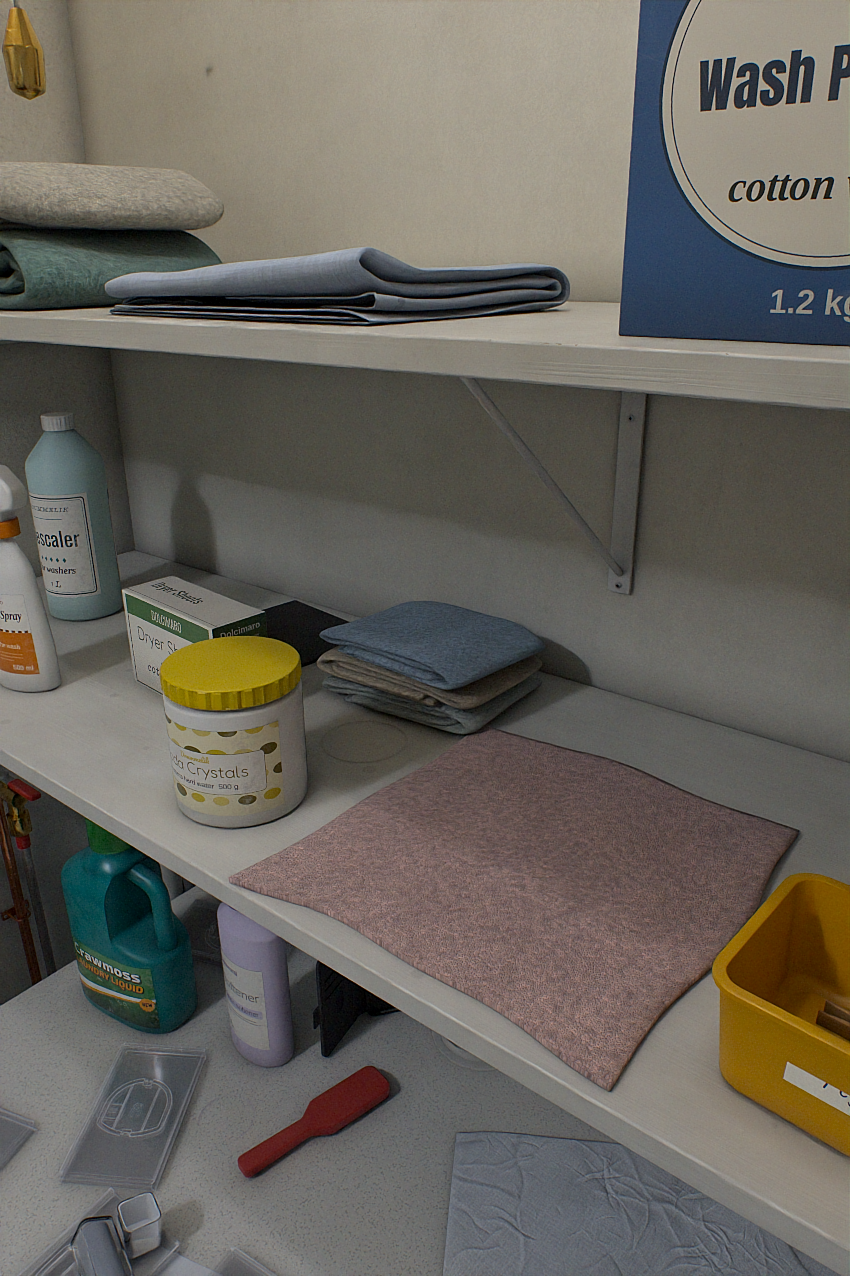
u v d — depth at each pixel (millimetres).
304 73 961
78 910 1107
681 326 448
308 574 1199
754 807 749
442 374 480
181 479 1308
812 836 711
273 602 1207
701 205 424
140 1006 1115
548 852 689
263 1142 971
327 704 930
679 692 906
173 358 1238
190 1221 910
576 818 731
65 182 775
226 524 1275
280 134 1006
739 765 812
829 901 541
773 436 773
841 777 791
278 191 1033
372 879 660
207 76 1047
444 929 609
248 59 1002
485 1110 1029
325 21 925
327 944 604
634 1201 921
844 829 719
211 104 1056
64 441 1083
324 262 546
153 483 1354
